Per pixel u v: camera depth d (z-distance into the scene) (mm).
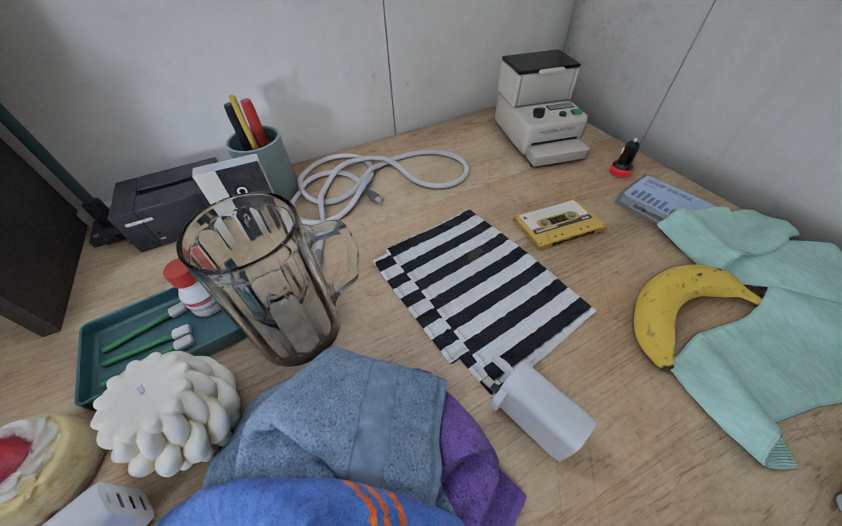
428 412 248
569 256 412
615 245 421
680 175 510
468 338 339
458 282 386
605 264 402
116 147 454
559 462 269
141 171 486
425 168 549
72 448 262
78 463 264
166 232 441
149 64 412
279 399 232
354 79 532
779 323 334
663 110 539
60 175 401
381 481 209
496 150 576
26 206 389
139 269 426
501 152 571
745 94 442
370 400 238
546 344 334
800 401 290
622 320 351
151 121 451
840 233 409
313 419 219
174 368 243
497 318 353
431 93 608
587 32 607
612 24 563
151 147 472
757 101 434
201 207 439
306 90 511
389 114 599
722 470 262
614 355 327
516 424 289
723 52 447
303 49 473
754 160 458
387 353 337
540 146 535
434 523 196
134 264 432
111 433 215
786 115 414
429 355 334
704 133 499
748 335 331
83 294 403
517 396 255
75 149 436
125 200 421
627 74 570
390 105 588
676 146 541
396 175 539
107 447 225
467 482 239
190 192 427
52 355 350
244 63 454
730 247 367
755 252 376
